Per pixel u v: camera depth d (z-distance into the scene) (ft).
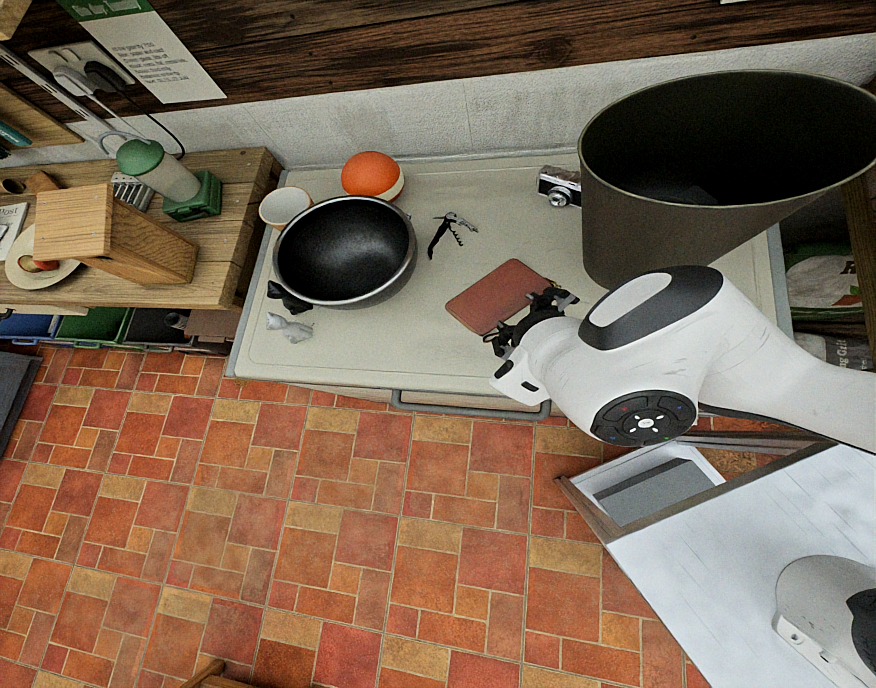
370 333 2.393
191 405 5.703
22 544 5.597
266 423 5.373
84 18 2.101
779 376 0.976
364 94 2.450
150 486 5.452
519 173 2.512
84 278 2.879
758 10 1.788
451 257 2.433
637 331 0.945
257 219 2.920
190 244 2.660
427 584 4.385
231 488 5.198
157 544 5.179
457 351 2.246
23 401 6.354
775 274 2.014
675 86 1.384
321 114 2.638
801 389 0.935
